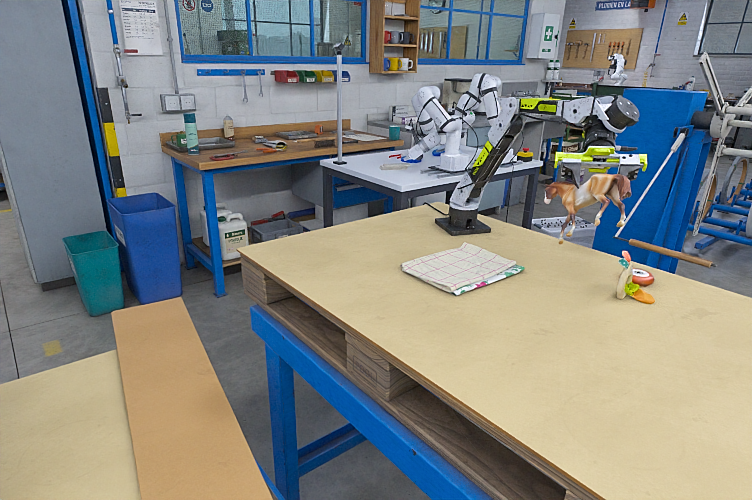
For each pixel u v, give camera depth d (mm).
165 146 3103
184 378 1157
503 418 771
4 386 1137
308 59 3632
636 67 9056
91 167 3002
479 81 2767
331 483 1721
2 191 5201
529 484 810
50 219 2951
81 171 2975
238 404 2101
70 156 2916
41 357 2398
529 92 5237
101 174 3059
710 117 2700
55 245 3011
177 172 3158
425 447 912
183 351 1262
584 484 654
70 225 3028
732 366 915
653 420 773
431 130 2733
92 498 856
